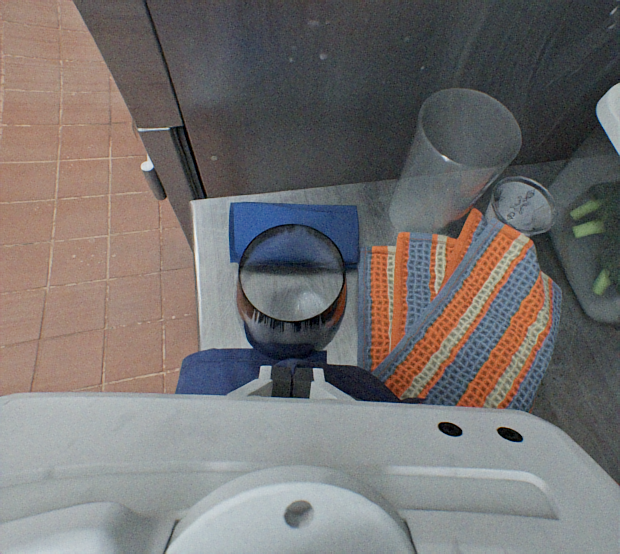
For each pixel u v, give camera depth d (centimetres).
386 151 52.0
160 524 9.1
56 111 153.6
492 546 9.6
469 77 43.8
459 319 36.2
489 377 33.9
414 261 39.3
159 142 43.3
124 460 11.0
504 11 37.7
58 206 137.3
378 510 9.1
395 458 12.2
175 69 35.8
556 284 40.7
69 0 178.3
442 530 9.8
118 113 156.9
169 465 11.1
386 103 44.5
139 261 132.2
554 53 43.6
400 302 37.3
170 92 37.8
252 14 32.8
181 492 10.4
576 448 14.0
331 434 13.0
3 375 114.3
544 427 15.0
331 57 37.8
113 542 7.9
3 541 7.9
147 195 143.0
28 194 137.9
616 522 11.2
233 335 36.1
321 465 11.6
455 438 13.6
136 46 33.4
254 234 38.3
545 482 12.1
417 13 35.8
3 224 132.5
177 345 122.1
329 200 43.7
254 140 45.2
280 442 12.3
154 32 32.8
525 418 15.5
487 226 39.4
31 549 7.7
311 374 19.1
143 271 130.9
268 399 14.7
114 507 8.3
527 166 49.3
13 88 155.4
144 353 120.1
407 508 10.7
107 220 137.2
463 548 9.4
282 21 33.8
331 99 42.3
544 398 37.1
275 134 45.1
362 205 43.9
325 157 50.4
